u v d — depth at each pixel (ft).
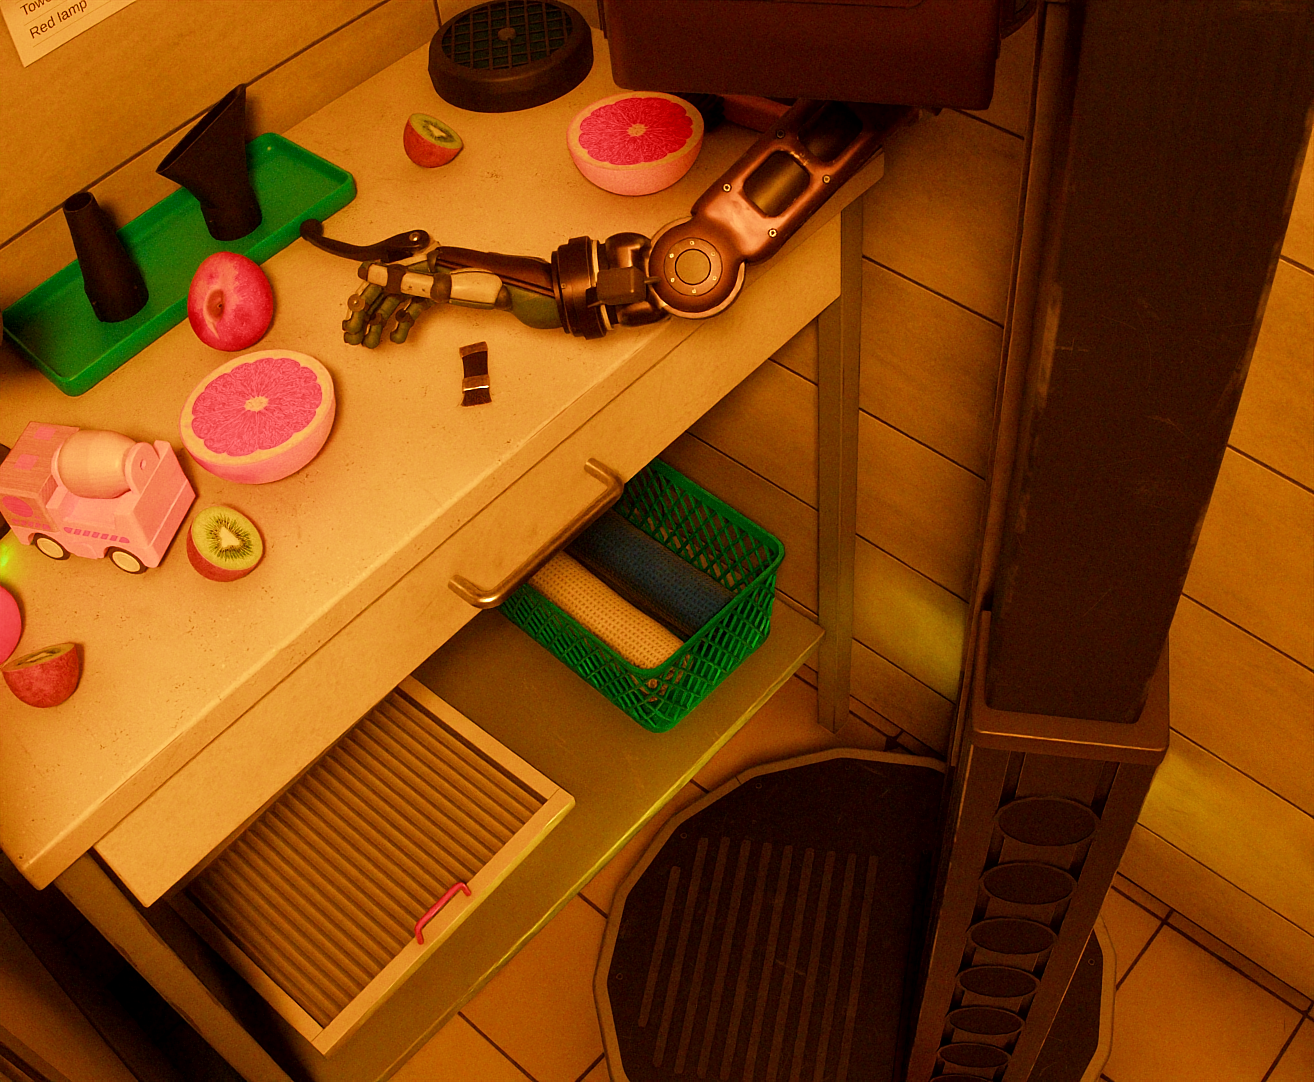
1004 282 3.920
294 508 3.164
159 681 2.892
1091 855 2.753
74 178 3.695
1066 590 2.207
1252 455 3.646
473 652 5.542
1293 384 3.396
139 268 3.757
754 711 5.317
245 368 3.230
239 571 2.967
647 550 5.494
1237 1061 4.924
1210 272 1.682
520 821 5.019
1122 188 1.619
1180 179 1.589
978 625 2.641
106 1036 3.437
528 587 5.094
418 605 3.294
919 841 4.778
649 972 4.560
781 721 6.070
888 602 5.426
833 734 6.007
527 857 4.965
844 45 1.686
